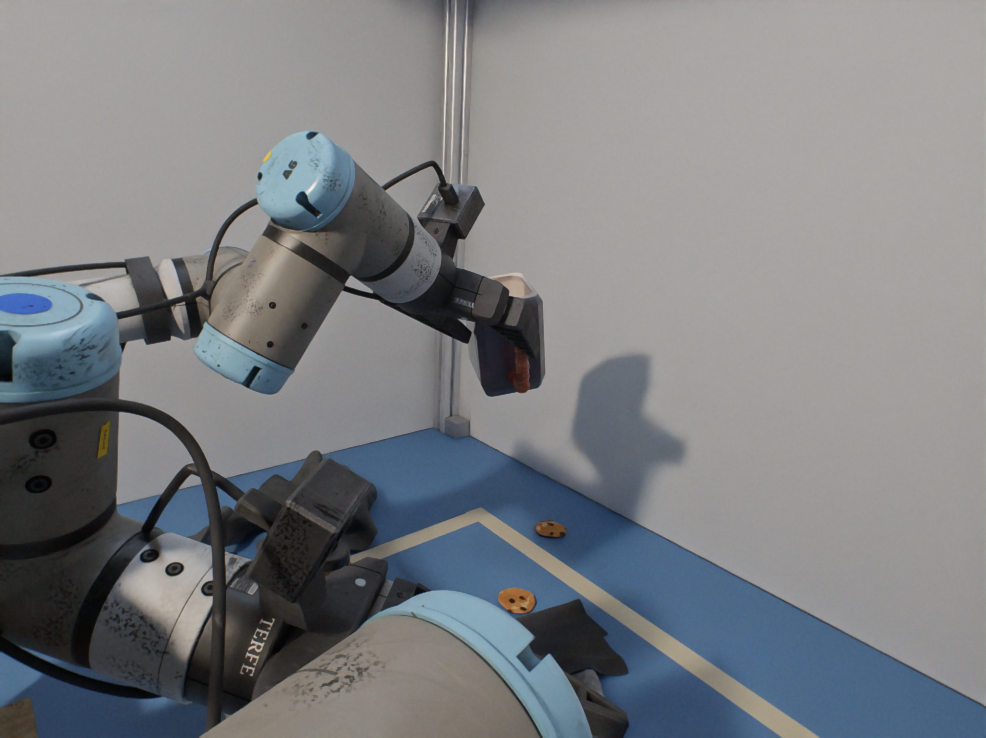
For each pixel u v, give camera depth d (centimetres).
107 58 86.1
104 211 90.1
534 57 105.4
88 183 88.2
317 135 39.5
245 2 95.0
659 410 96.3
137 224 93.1
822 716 66.7
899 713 67.6
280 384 42.5
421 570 87.8
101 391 25.0
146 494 103.3
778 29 75.4
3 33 79.0
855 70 69.8
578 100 99.6
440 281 50.7
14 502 24.4
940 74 64.2
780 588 85.4
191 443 23.6
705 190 85.4
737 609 83.0
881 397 72.5
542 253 110.5
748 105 79.3
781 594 85.4
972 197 63.6
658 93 88.7
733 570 90.5
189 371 102.8
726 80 81.0
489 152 117.2
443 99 118.9
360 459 121.1
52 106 83.7
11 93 80.8
